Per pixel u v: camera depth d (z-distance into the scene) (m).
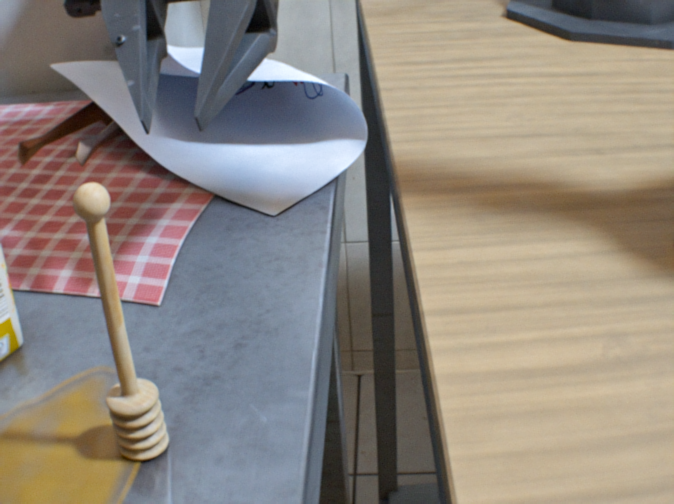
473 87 0.578
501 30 0.696
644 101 0.541
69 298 0.426
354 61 1.477
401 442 1.605
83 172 0.560
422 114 0.540
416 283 0.372
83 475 0.313
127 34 0.377
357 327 1.745
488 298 0.356
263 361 0.371
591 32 0.652
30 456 0.323
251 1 0.373
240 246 0.460
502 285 0.364
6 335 0.375
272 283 0.426
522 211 0.420
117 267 0.447
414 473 1.532
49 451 0.325
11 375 0.372
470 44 0.665
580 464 0.267
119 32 0.378
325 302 0.411
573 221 0.408
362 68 0.973
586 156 0.471
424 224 0.416
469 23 0.718
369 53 0.678
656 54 0.628
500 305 0.351
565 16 0.696
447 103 0.554
